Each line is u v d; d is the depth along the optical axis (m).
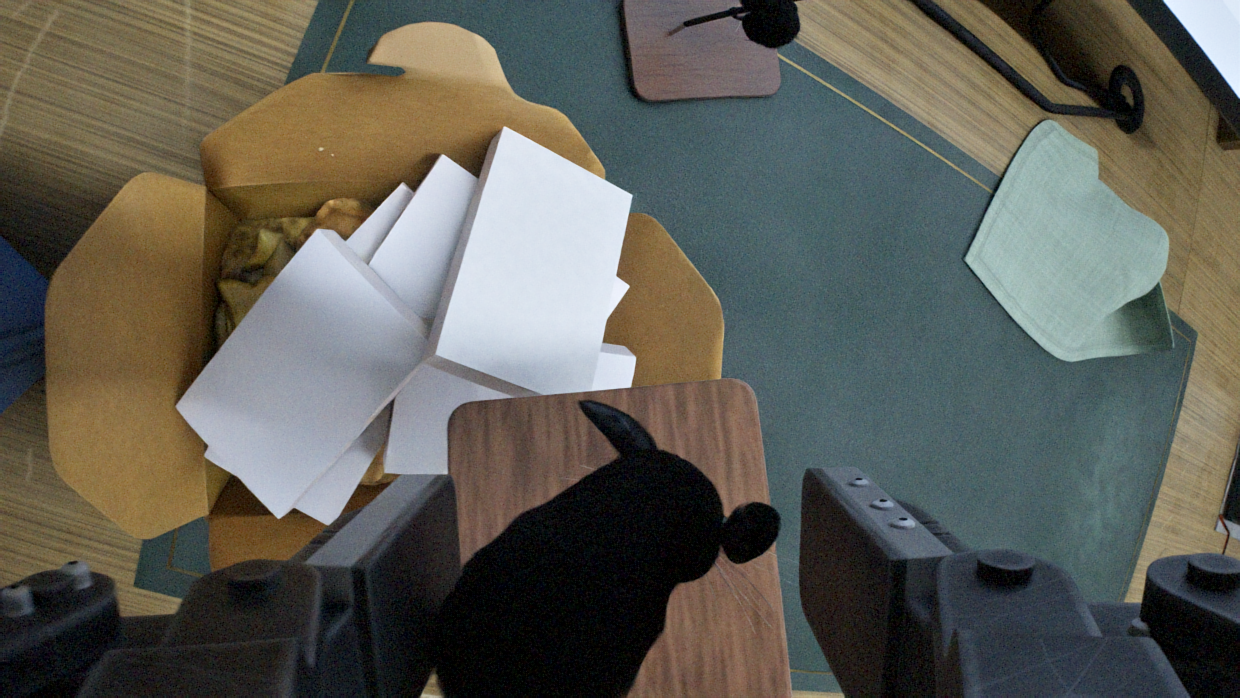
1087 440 0.508
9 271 0.217
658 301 0.244
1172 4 0.323
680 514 0.083
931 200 0.418
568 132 0.222
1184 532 0.602
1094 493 0.521
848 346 0.402
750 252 0.371
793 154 0.376
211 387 0.205
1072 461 0.502
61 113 0.245
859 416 0.410
